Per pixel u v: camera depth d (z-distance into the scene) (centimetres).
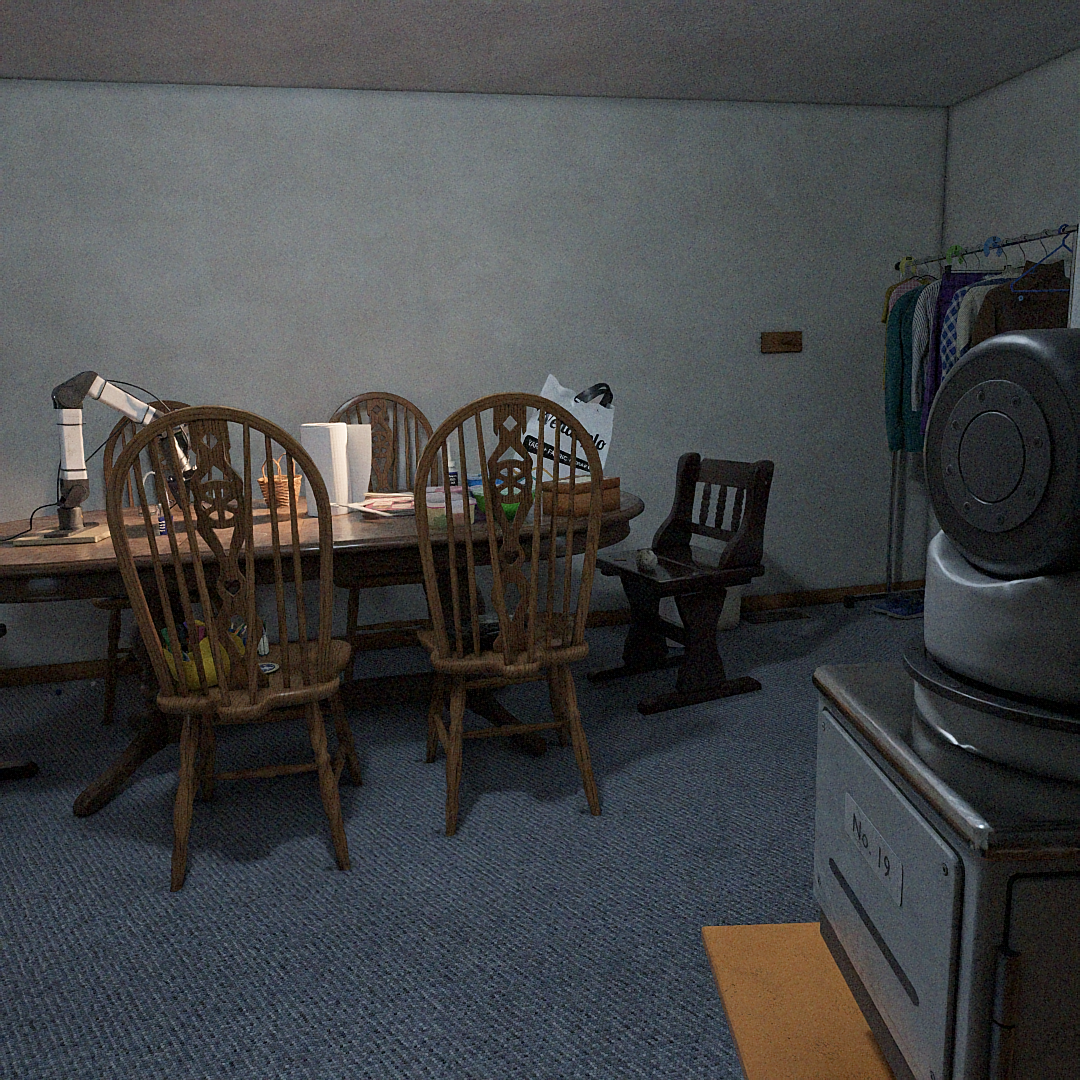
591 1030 152.2
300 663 221.6
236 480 183.4
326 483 260.8
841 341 398.3
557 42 295.4
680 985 162.5
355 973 169.3
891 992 43.6
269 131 330.9
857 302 396.5
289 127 332.2
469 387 365.1
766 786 238.7
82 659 351.0
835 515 413.9
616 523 246.2
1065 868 34.7
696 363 385.0
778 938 64.6
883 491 417.2
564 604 219.0
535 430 275.6
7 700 330.3
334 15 267.0
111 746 283.2
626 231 367.6
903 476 418.1
